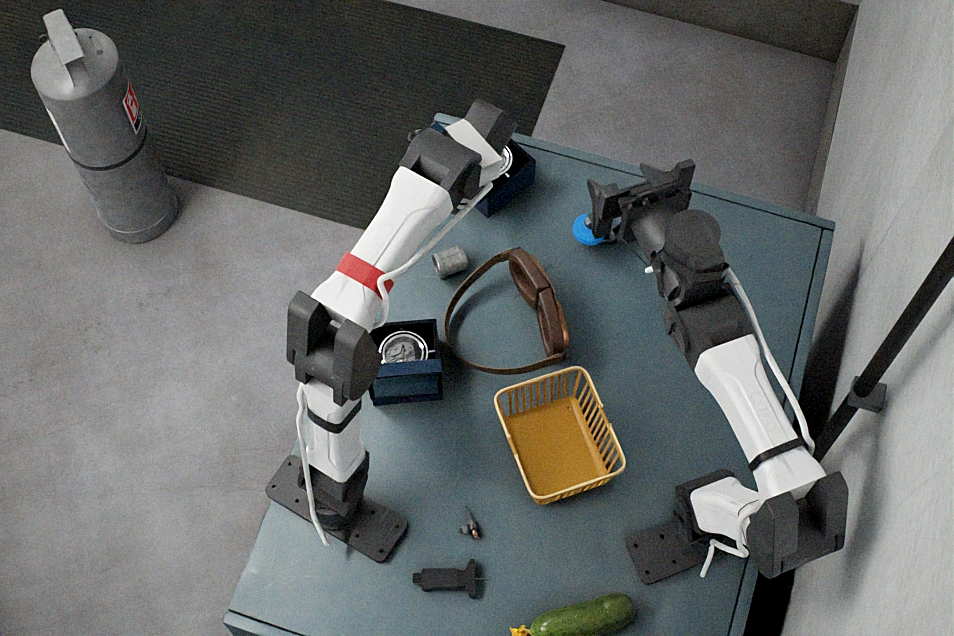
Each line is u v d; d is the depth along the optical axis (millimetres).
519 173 1832
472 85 3234
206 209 3051
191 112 3188
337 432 1413
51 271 2965
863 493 1385
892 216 1725
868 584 1224
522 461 1680
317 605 1589
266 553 1621
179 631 2561
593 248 1844
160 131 3159
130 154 2716
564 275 1822
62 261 2979
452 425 1709
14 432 2766
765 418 1251
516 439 1697
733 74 3267
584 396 1732
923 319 1332
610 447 1696
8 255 2986
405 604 1592
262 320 2908
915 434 1216
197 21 3334
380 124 3172
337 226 3031
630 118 3193
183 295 2937
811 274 1829
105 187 2779
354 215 3042
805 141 3168
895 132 1909
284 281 2957
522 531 1639
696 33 3333
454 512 1651
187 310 2918
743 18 3260
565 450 1690
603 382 1742
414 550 1626
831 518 1232
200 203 3059
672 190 1365
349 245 3005
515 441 1695
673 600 1597
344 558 1619
